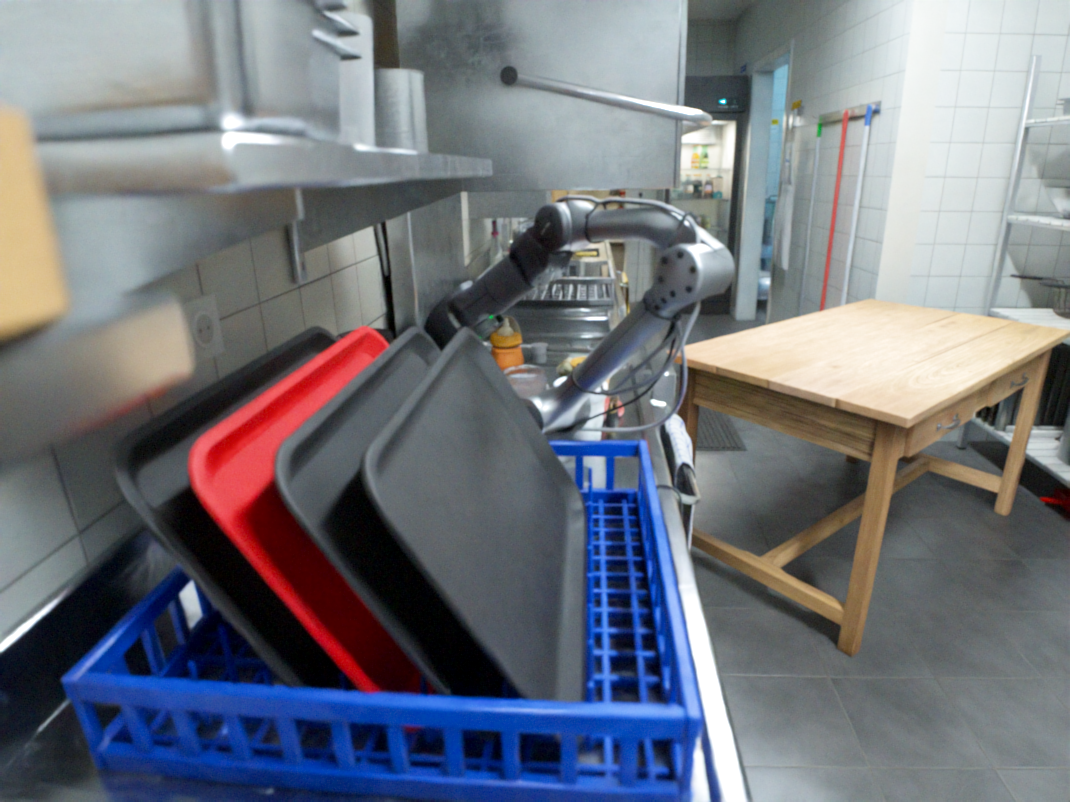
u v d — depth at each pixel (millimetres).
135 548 696
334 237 1103
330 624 533
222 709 482
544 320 2239
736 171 5705
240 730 493
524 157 1467
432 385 653
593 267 2645
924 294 3014
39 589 590
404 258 1566
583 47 1379
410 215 1539
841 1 3386
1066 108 2502
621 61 1383
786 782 1449
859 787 1426
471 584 533
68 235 478
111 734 530
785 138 4428
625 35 1364
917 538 2402
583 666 610
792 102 4262
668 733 455
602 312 2265
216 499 466
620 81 1397
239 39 356
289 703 474
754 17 5231
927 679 1729
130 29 343
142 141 318
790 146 4186
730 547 2145
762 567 2031
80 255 483
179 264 479
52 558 606
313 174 414
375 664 557
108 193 329
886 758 1496
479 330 1015
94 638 632
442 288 1886
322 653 590
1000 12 2588
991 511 2570
